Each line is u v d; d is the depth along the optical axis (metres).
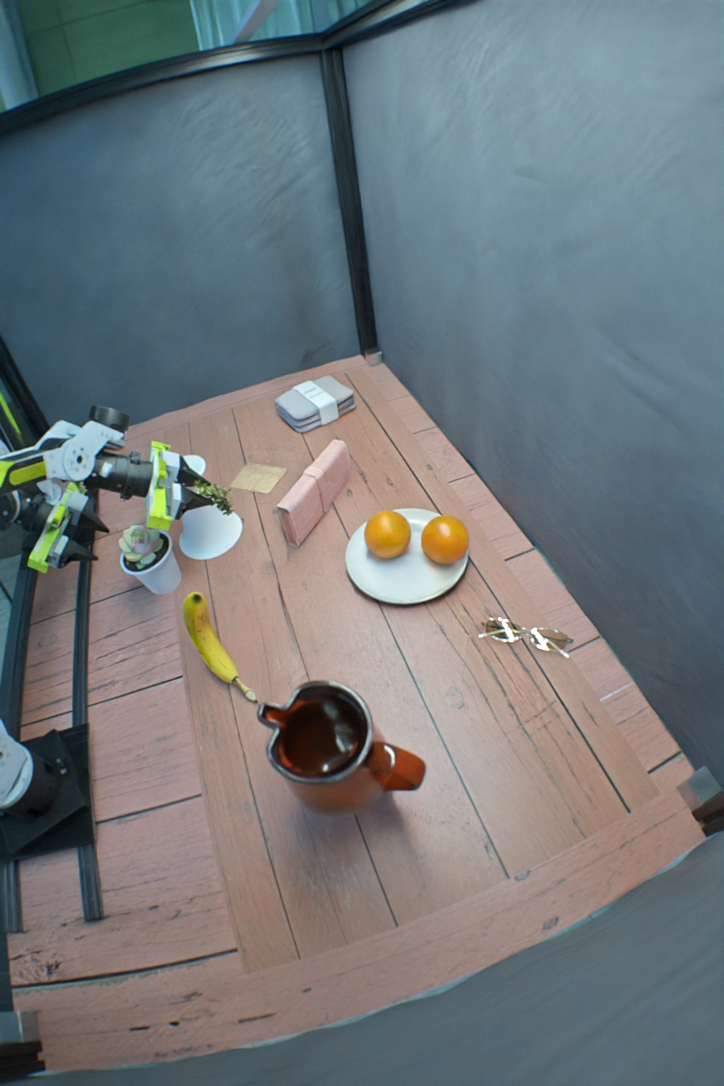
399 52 0.621
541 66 0.397
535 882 0.490
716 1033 0.086
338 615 0.788
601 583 0.671
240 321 1.197
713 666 0.485
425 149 0.695
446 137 0.622
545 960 0.325
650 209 0.370
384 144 0.823
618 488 0.571
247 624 0.791
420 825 0.555
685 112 0.286
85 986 0.415
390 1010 0.386
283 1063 0.269
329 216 1.093
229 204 0.995
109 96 0.741
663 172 0.337
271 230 1.069
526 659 0.700
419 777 0.458
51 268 0.929
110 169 0.843
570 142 0.420
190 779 0.616
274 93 0.857
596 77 0.346
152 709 0.695
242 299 1.161
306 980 0.434
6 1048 0.305
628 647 0.651
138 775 0.621
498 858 0.516
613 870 0.484
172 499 0.690
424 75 0.596
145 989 0.420
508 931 0.455
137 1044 0.371
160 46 1.888
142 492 0.693
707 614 0.475
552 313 0.578
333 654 0.740
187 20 1.842
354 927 0.475
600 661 0.682
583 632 0.719
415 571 0.824
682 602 0.514
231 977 0.436
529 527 0.851
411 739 0.636
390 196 0.896
